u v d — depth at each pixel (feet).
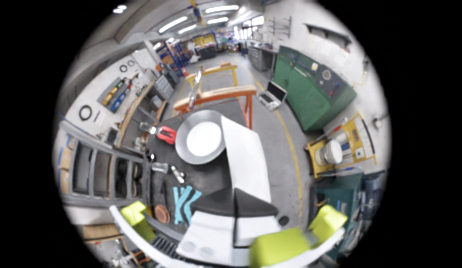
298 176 2.698
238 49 11.092
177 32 5.820
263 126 4.000
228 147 0.415
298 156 3.025
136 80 3.763
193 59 11.235
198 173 0.668
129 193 2.258
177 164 0.739
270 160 3.343
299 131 3.420
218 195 0.197
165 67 5.957
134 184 2.986
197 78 2.210
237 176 0.374
